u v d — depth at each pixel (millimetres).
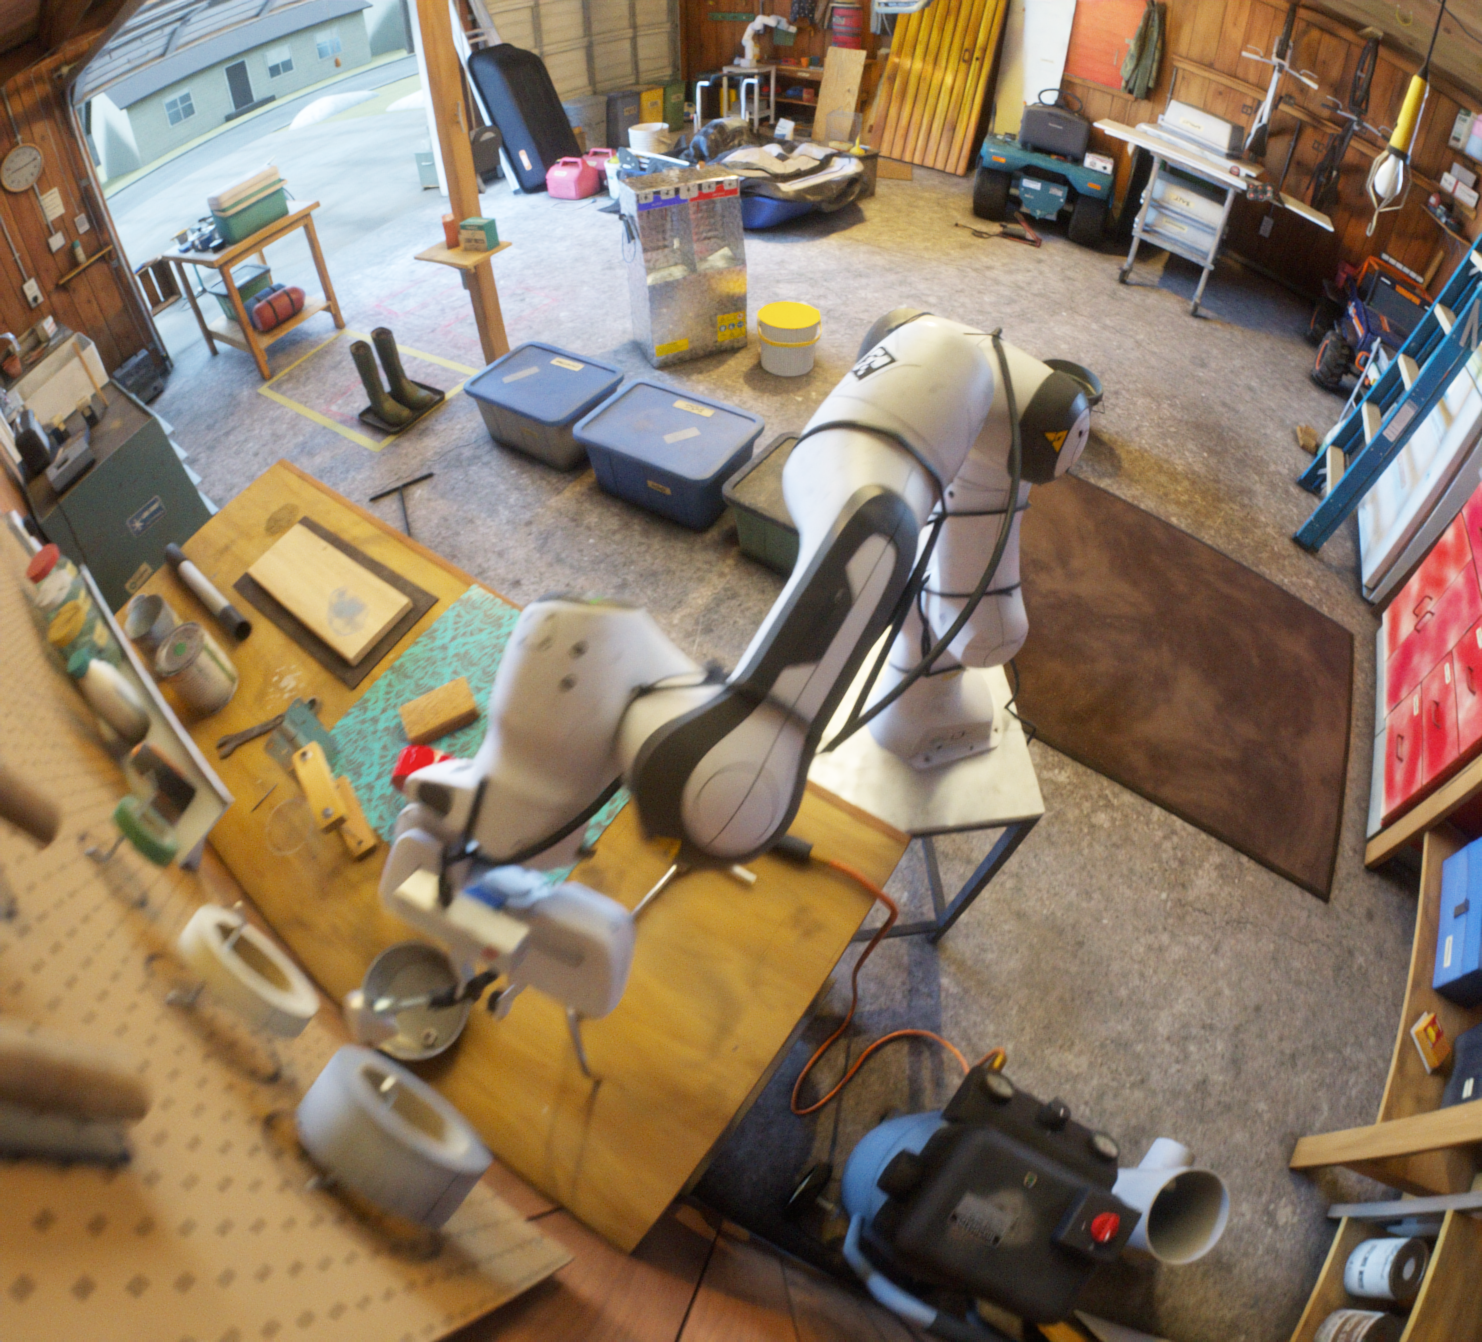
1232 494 2734
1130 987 1633
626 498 2546
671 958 833
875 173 4381
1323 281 4136
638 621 466
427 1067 738
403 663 1060
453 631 1094
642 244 2761
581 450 2649
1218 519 2630
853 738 1158
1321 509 2400
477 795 449
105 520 1413
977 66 4346
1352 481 2224
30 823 212
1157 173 3248
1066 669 2177
